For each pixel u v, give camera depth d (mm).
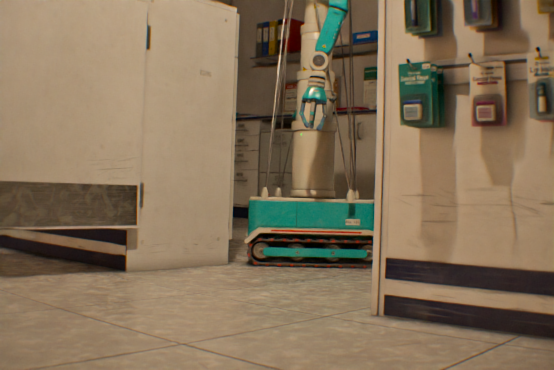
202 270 2219
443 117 1381
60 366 966
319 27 2569
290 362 1064
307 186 2545
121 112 2032
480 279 1336
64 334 1180
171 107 2224
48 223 1853
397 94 1483
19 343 1086
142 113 2090
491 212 1331
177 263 2250
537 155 1272
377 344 1205
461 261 1370
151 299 1610
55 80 1864
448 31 1404
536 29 1277
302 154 2556
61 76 1877
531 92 1201
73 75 1906
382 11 1508
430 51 1431
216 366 1023
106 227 1997
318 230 2399
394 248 1475
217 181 2386
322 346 1182
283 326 1350
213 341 1194
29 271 1983
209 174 2357
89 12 1939
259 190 6006
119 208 2030
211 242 2367
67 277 1905
